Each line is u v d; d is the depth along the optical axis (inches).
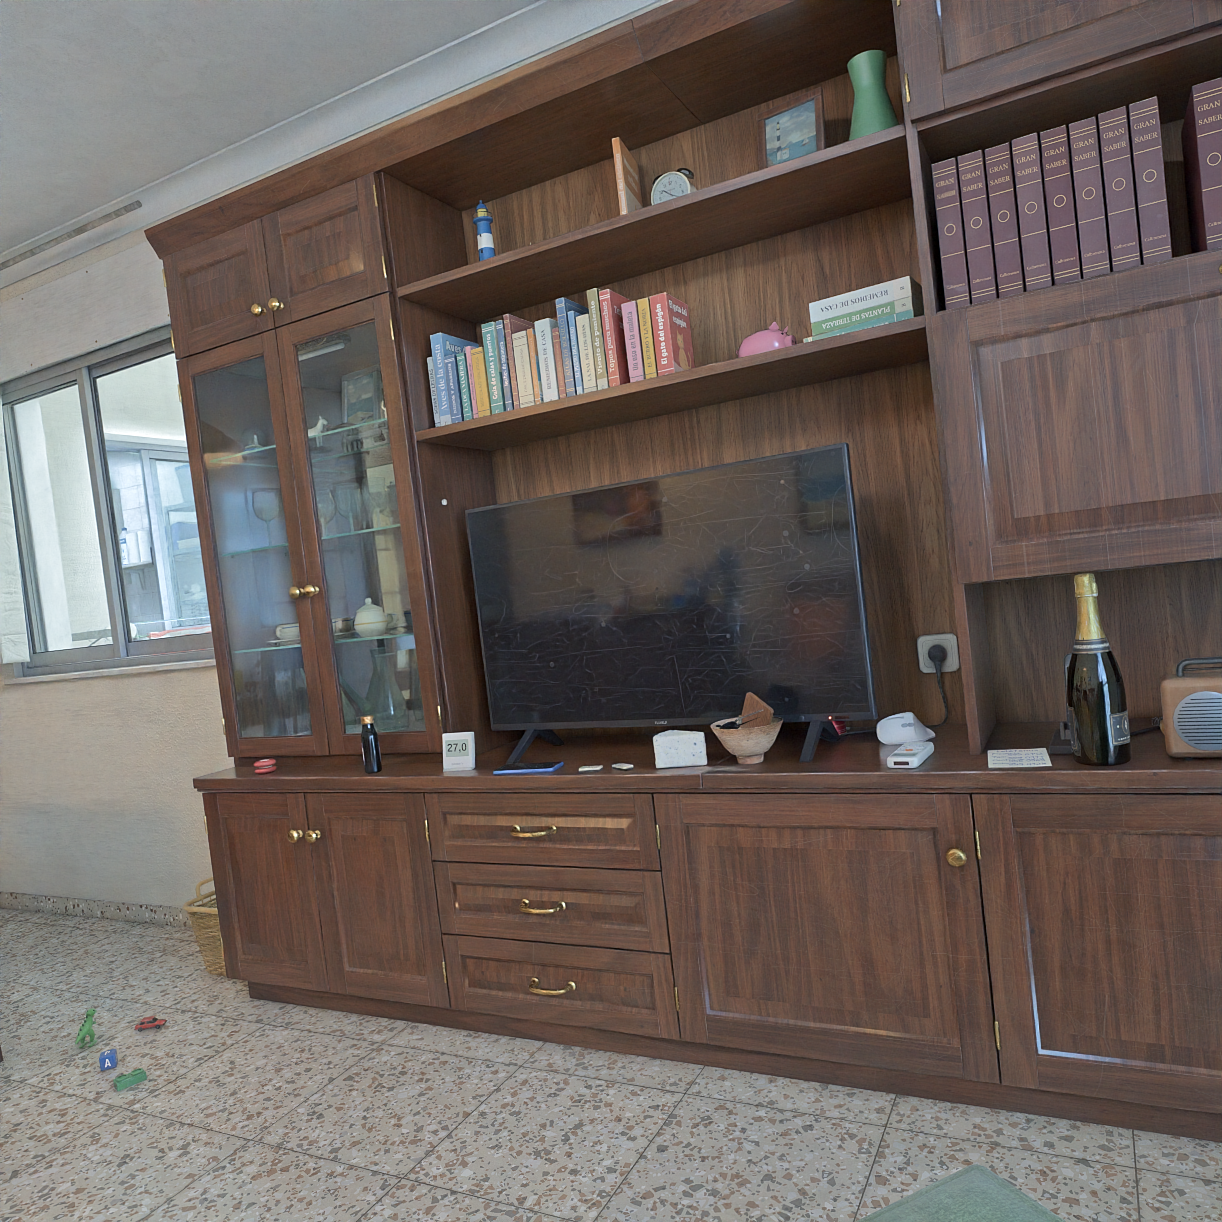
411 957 88.32
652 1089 74.83
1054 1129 63.92
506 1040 85.99
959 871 64.38
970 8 63.04
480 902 83.89
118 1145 75.77
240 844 97.86
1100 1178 58.58
